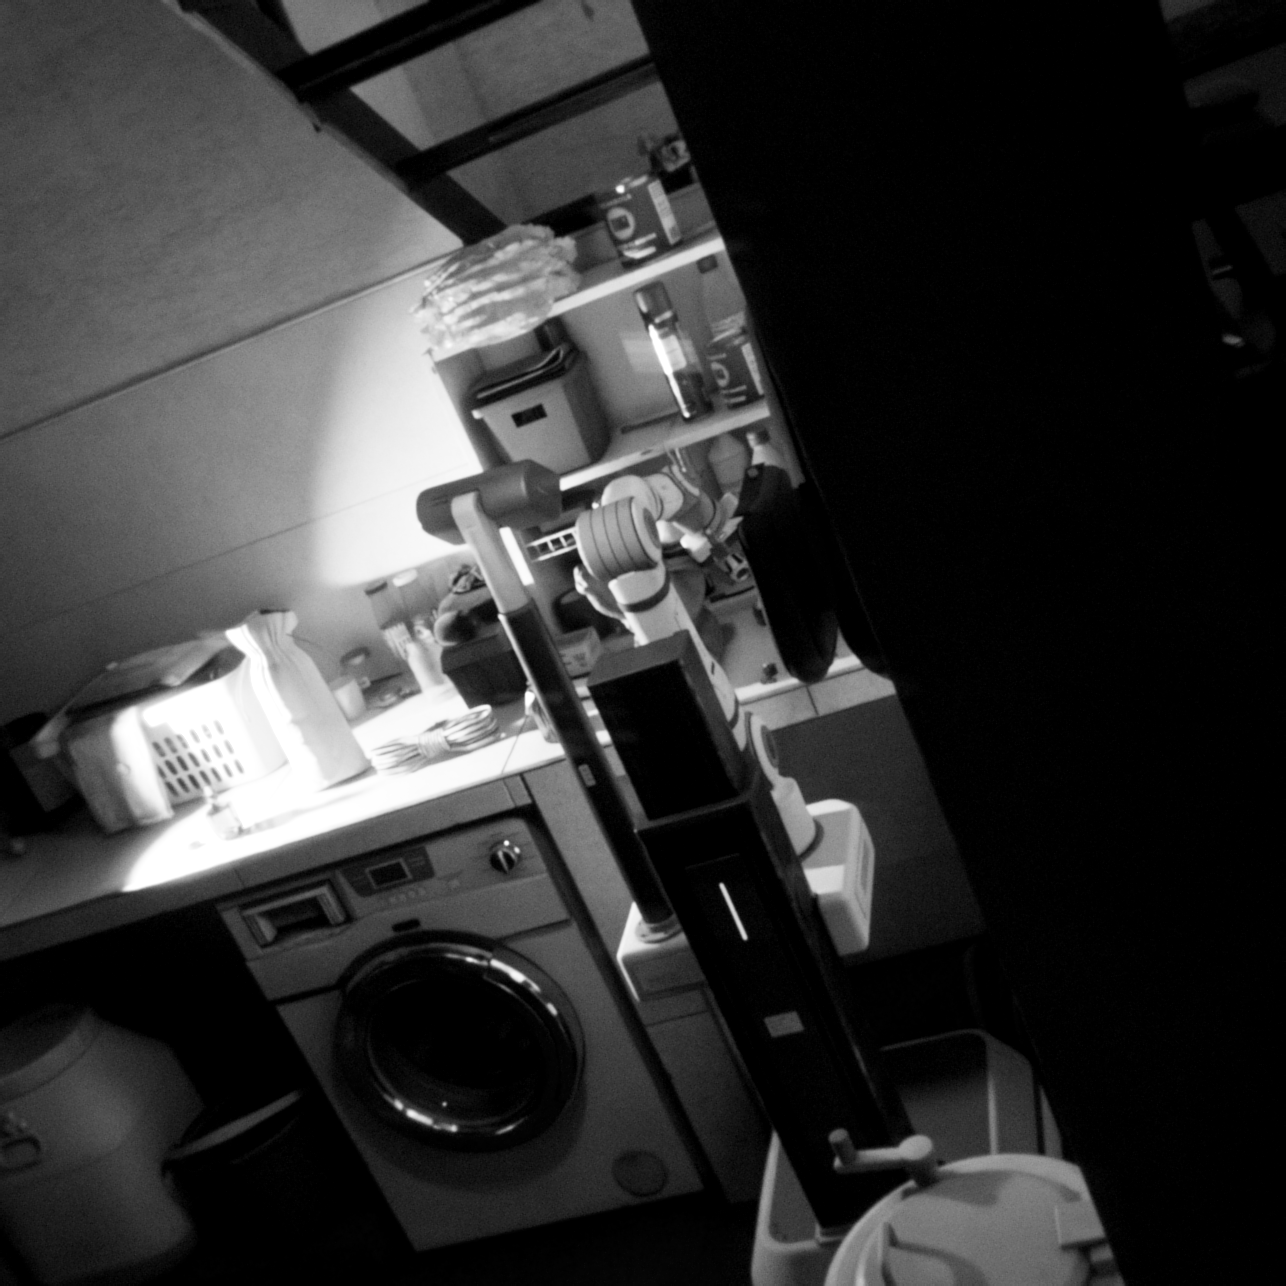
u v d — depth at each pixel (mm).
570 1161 3011
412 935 2859
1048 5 602
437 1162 3059
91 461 3249
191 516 3266
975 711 722
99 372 3174
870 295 655
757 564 1471
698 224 2885
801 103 628
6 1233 3227
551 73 3733
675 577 2641
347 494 3197
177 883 2838
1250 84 2713
